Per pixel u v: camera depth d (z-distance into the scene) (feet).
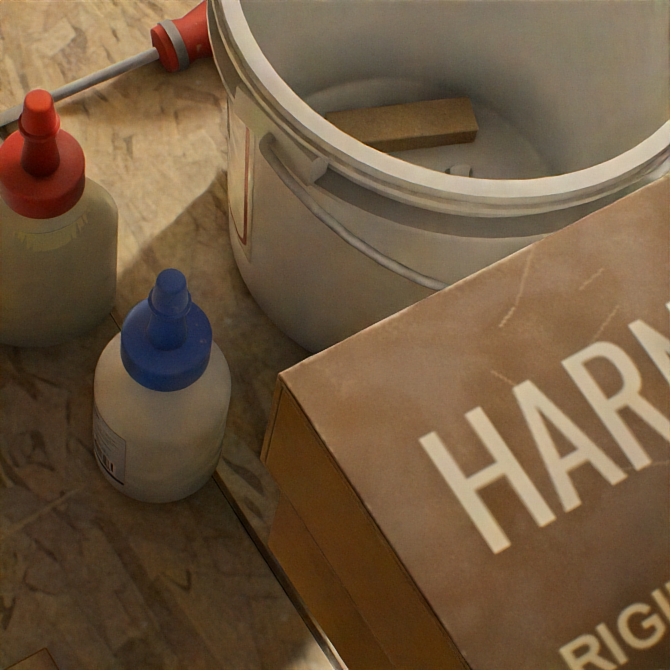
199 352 2.168
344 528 1.625
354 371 1.605
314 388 1.593
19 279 2.339
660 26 2.326
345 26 2.637
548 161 2.724
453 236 2.074
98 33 2.788
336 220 2.084
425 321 1.636
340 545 1.660
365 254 2.097
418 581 1.523
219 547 2.435
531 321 1.650
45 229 2.259
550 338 1.644
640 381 1.636
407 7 2.632
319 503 1.658
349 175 2.075
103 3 2.815
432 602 1.516
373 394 1.597
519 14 2.584
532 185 2.013
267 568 2.430
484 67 2.708
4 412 2.484
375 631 1.685
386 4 2.620
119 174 2.678
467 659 1.497
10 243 2.277
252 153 2.248
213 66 2.785
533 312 1.654
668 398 1.631
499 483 1.573
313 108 2.743
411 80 2.777
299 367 1.600
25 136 2.116
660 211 1.722
